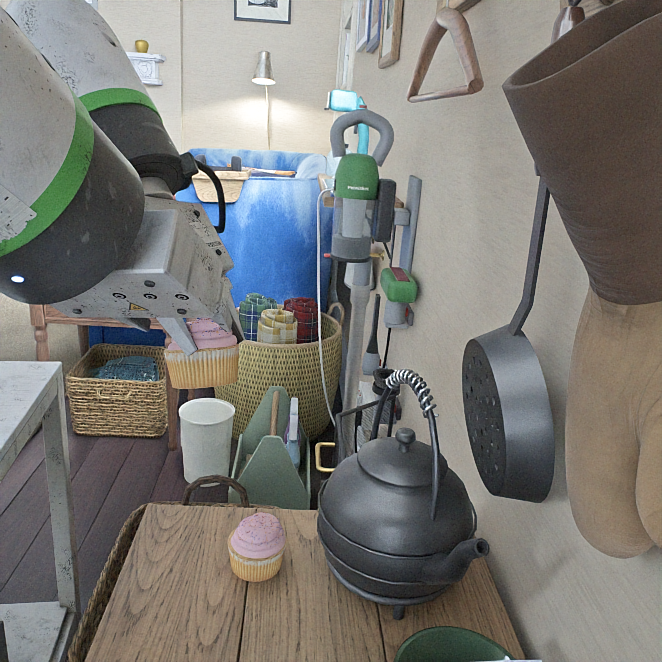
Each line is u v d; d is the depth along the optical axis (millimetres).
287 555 666
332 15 4257
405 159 1438
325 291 2679
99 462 1945
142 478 1879
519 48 711
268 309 2078
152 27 4155
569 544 521
